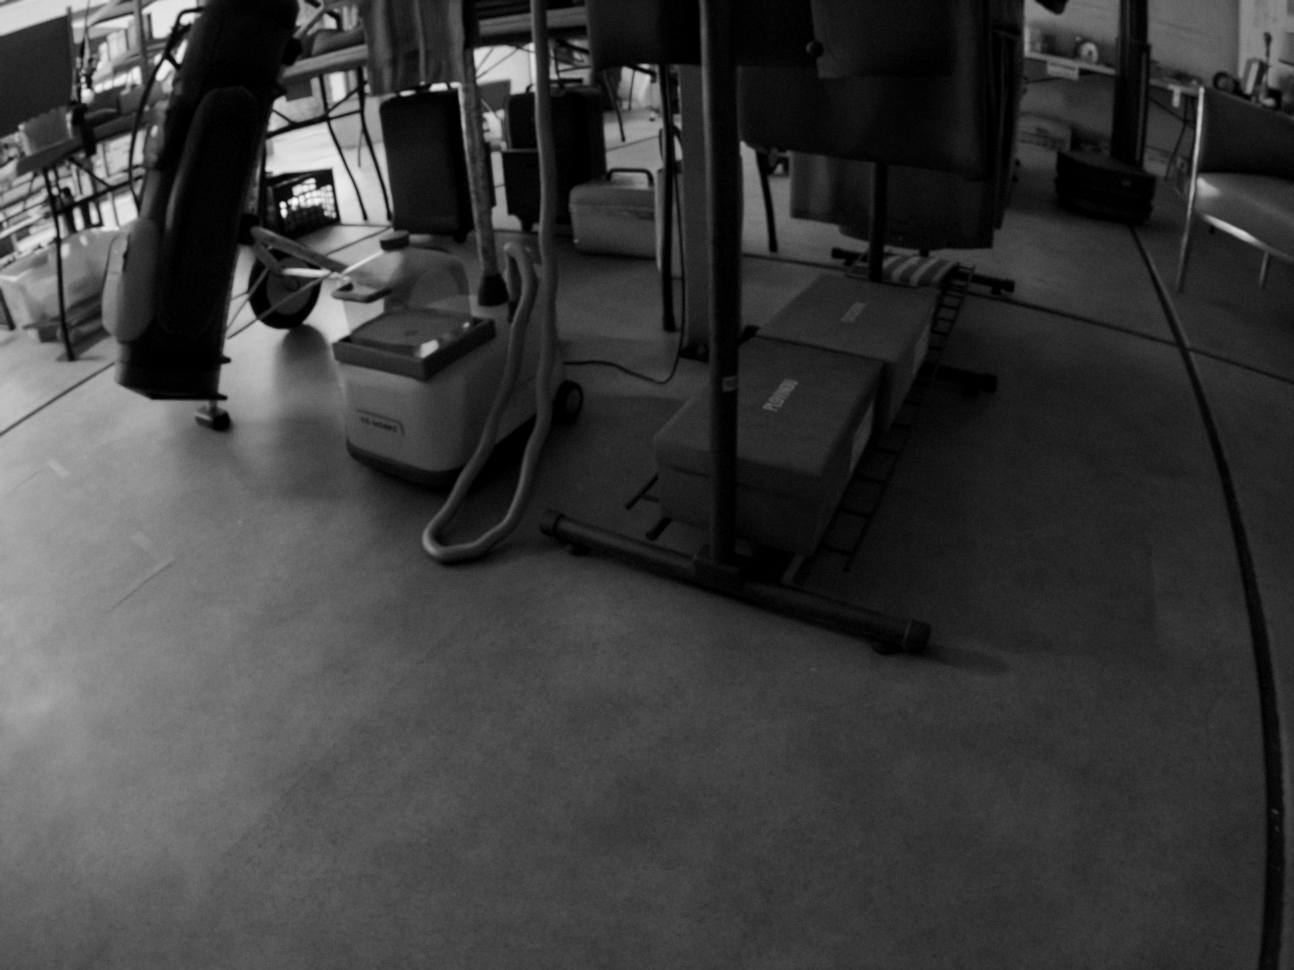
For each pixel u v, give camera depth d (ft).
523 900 1.985
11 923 1.558
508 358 3.539
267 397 5.022
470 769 2.418
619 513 3.639
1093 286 6.339
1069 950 1.603
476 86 3.597
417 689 2.735
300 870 2.026
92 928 1.661
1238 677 2.330
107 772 2.264
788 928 1.859
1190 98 13.020
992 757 2.286
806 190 4.752
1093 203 8.749
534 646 2.920
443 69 3.238
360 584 3.267
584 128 7.200
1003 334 5.296
